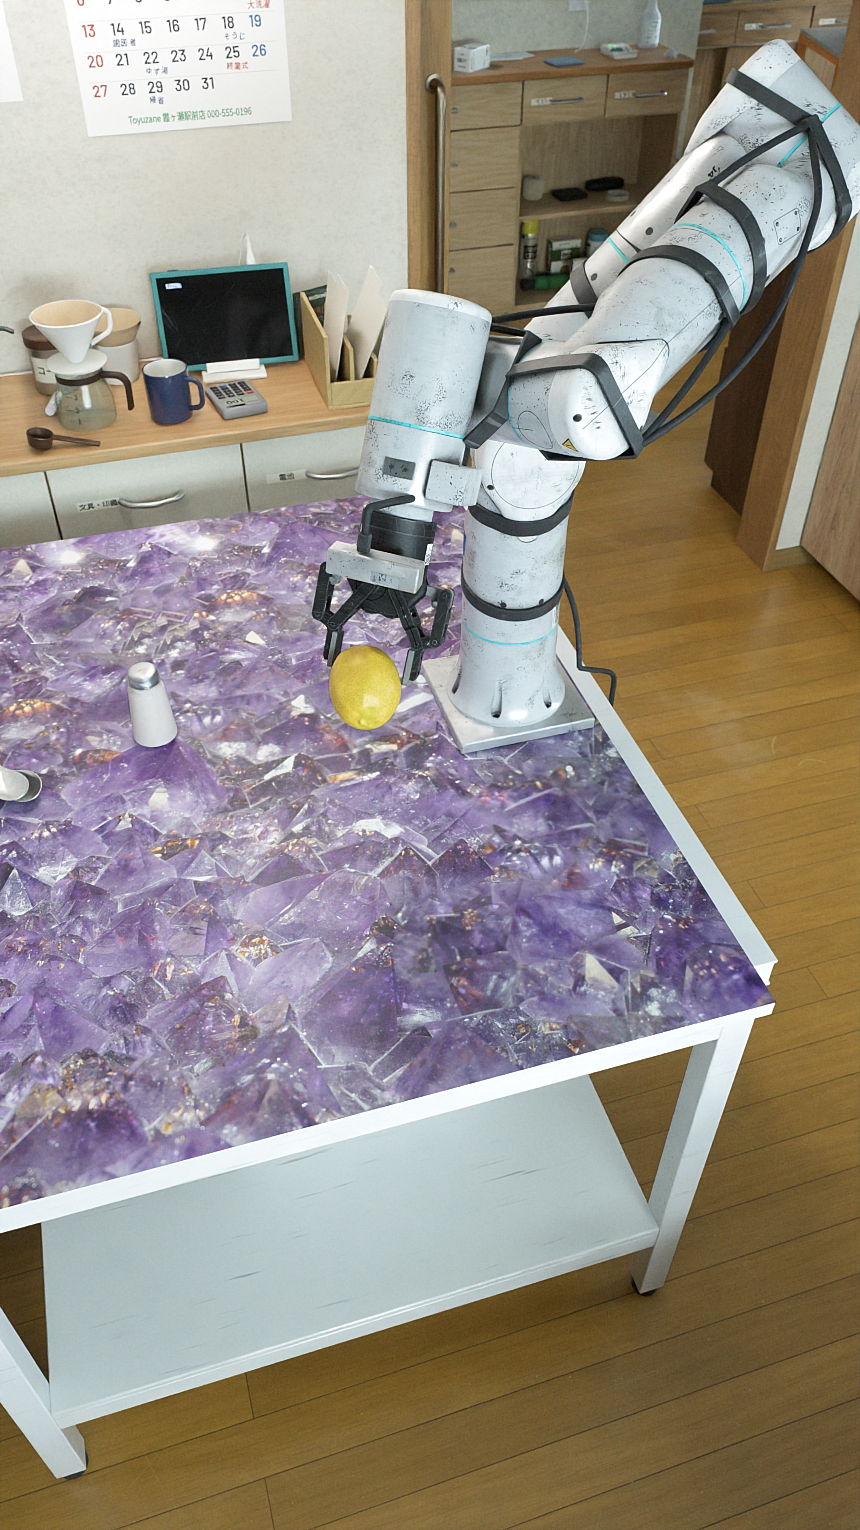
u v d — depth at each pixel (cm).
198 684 157.0
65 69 189.1
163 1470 152.7
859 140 110.8
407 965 121.8
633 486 345.9
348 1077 111.8
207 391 208.9
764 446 297.9
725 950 123.3
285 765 144.9
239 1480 151.8
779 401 287.3
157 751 146.9
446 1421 157.0
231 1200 156.2
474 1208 155.3
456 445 107.7
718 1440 155.3
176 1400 159.0
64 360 195.6
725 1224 177.4
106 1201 108.2
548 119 390.3
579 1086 169.1
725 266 104.6
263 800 140.3
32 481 196.3
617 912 127.2
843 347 272.1
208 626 166.9
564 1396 159.3
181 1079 111.7
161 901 128.4
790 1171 183.8
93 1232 152.9
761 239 105.5
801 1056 199.5
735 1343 164.5
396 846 134.6
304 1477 152.1
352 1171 159.3
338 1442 155.1
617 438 102.8
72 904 128.1
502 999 118.6
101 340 206.8
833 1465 153.0
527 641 140.8
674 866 132.2
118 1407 140.6
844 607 299.2
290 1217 154.4
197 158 203.8
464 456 117.9
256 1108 109.4
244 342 215.8
